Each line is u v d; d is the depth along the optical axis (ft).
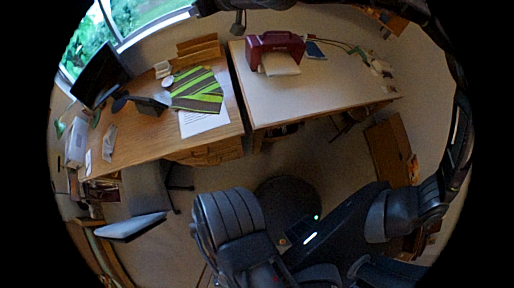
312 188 3.106
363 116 3.164
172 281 2.209
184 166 3.779
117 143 1.430
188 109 1.677
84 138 1.213
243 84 1.857
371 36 2.339
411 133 2.998
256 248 0.396
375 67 2.473
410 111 2.864
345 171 4.144
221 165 3.906
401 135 3.082
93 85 0.813
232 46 2.128
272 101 1.806
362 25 1.990
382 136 3.694
